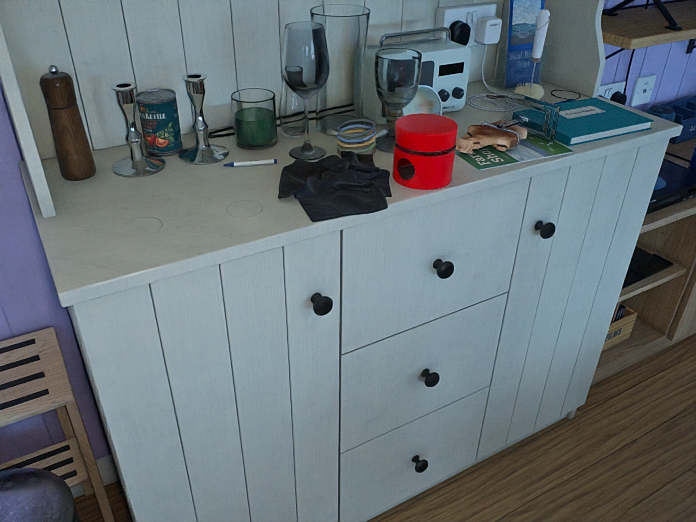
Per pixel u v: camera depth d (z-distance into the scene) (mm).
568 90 1425
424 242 1034
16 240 1134
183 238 845
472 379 1325
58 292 737
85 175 995
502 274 1192
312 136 1168
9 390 1142
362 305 1032
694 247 1747
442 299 1135
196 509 1072
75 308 767
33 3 945
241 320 914
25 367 1176
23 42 963
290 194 943
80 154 977
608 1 1606
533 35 1396
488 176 1024
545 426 1700
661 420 1731
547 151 1113
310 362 1036
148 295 811
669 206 1541
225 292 873
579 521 1461
